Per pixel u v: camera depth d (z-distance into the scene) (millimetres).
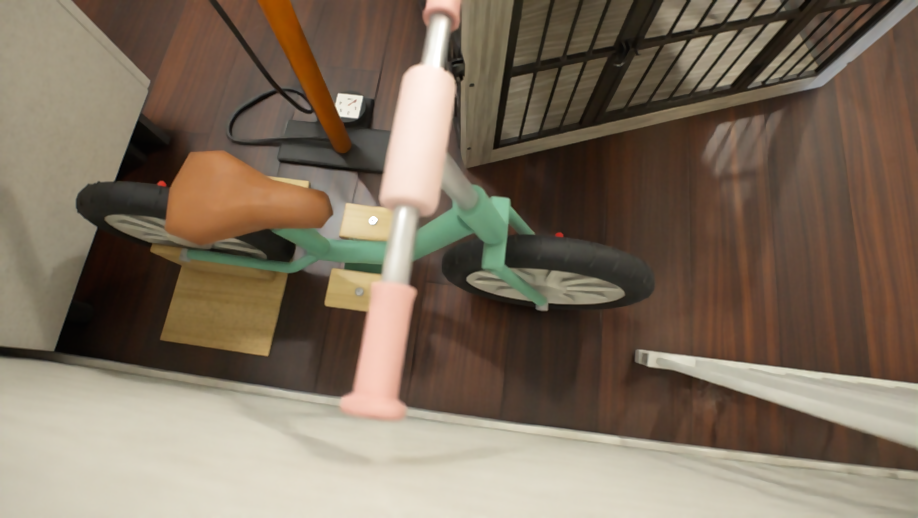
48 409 321
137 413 371
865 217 908
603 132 940
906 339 838
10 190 629
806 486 495
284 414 530
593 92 796
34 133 654
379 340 302
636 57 979
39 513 142
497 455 443
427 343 836
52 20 656
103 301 856
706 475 493
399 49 1020
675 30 1001
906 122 972
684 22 1007
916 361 826
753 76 875
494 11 550
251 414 483
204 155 551
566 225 902
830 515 335
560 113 939
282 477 241
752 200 918
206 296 852
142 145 952
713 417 800
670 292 864
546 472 380
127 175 932
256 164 939
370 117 970
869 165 941
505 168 936
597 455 558
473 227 484
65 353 818
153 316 849
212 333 832
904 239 895
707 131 962
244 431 369
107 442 254
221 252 746
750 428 794
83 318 829
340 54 1016
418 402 807
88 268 875
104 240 891
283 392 754
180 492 189
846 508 375
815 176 934
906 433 316
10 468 179
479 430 685
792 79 929
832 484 543
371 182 927
